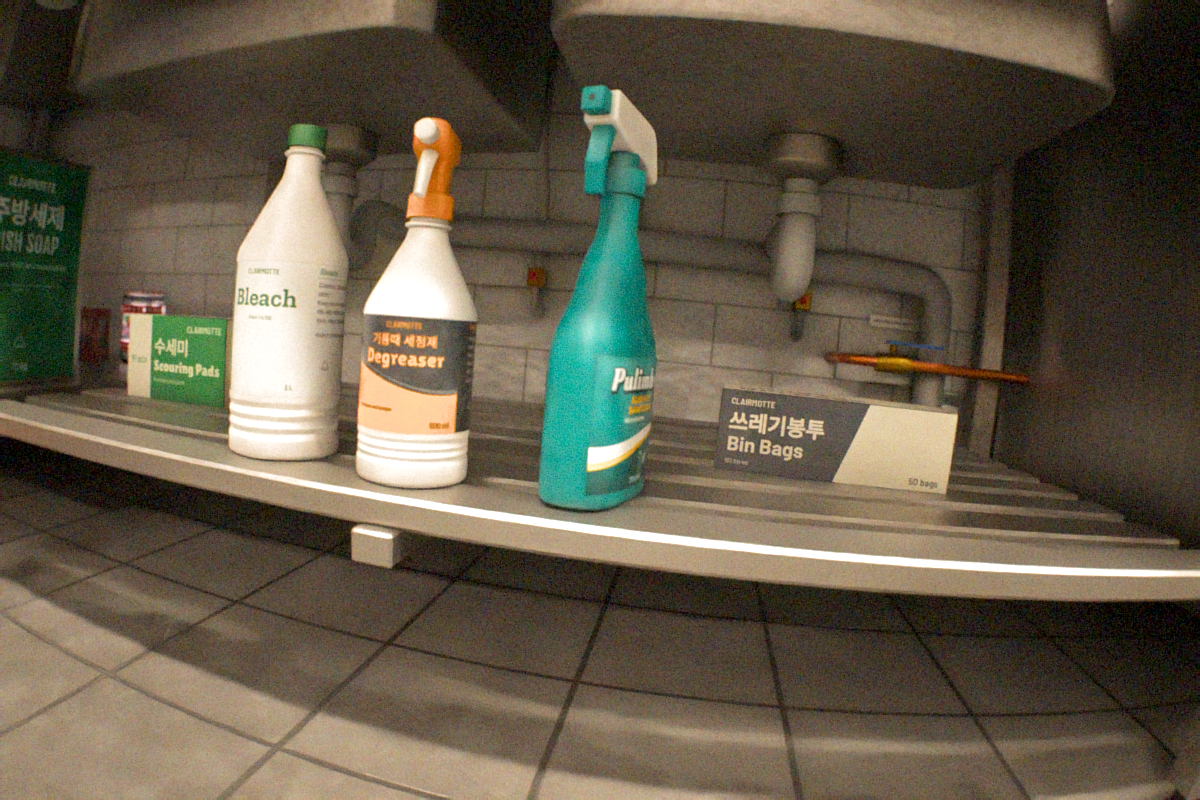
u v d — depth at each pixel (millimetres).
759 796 420
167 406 614
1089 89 383
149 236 1148
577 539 369
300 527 913
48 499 814
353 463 483
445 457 417
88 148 1166
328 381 459
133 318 639
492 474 476
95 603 551
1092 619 739
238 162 1099
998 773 427
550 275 1025
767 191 961
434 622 671
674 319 1001
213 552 759
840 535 386
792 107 569
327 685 511
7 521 687
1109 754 424
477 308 1048
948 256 924
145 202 1145
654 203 989
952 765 446
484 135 760
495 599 753
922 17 386
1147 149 523
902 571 341
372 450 407
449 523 380
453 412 417
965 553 356
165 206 1136
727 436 571
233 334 434
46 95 1026
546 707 529
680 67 510
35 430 441
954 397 942
